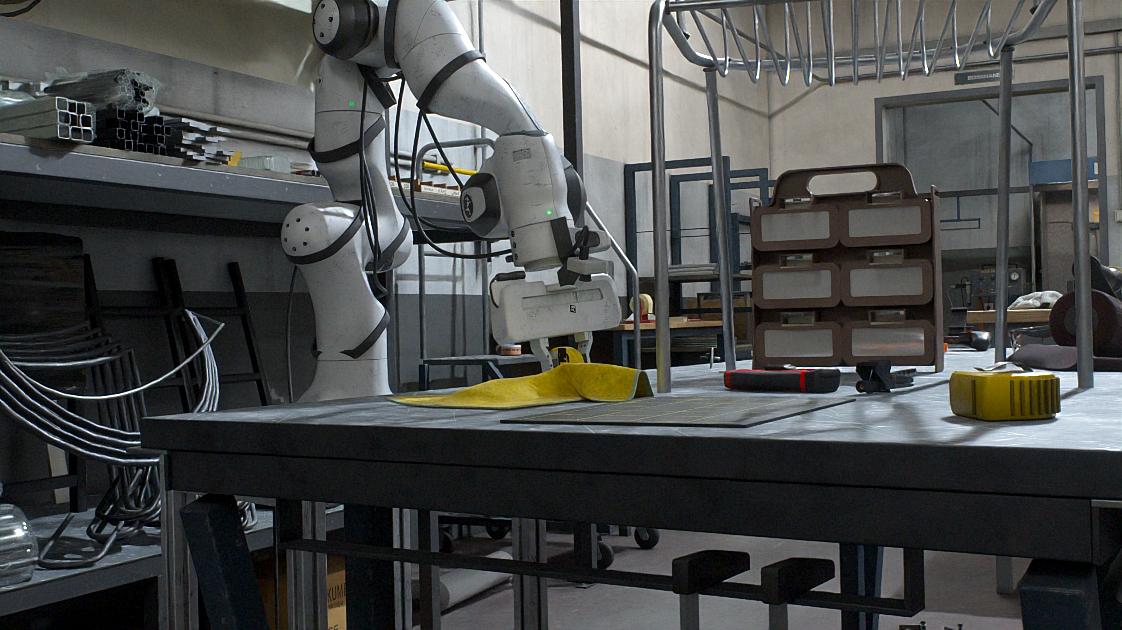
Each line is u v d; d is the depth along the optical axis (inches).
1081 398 46.77
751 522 35.13
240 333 158.23
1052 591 30.87
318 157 77.53
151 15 154.11
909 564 33.54
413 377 192.51
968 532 31.87
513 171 64.92
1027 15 324.77
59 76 134.12
